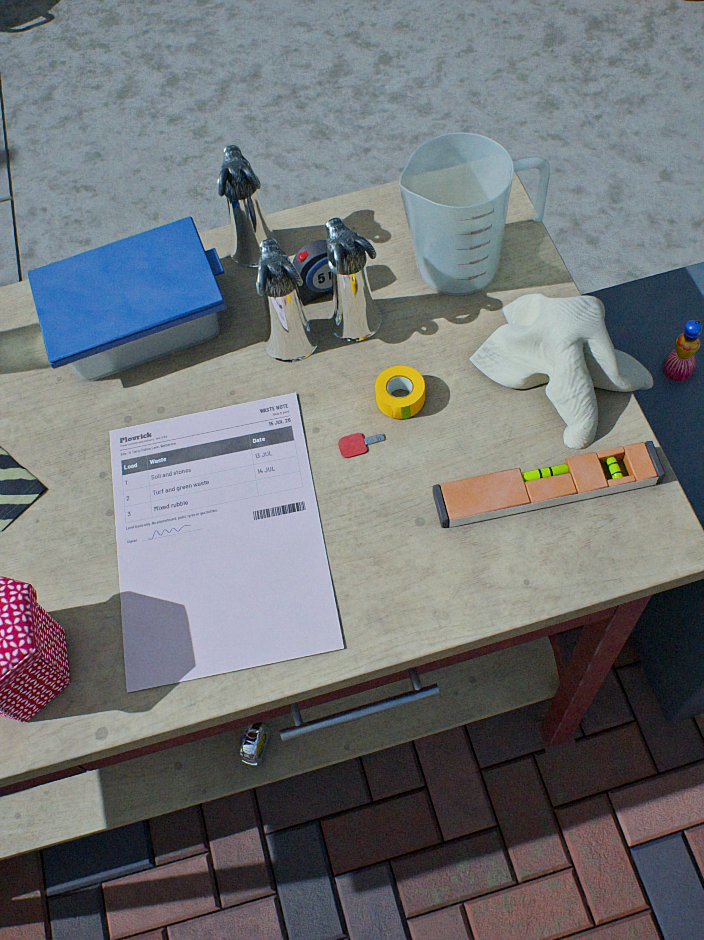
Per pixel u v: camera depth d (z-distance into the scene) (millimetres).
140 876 1589
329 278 1053
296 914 1540
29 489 982
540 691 1484
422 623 877
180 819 1631
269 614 892
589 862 1541
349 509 942
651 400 1298
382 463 965
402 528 927
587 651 1193
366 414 996
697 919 1483
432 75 2540
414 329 1047
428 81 2529
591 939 1484
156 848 1610
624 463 940
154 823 1631
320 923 1530
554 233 2223
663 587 891
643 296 1388
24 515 970
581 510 921
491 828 1588
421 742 1665
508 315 1028
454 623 875
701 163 2299
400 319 1055
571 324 926
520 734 1657
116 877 1596
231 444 990
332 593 897
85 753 843
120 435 1007
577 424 944
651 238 2192
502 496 916
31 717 862
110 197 2407
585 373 934
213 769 1465
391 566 908
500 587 888
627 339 1352
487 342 1011
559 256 1082
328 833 1600
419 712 1483
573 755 1630
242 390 1025
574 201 2268
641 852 1542
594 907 1507
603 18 2607
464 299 1062
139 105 2579
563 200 2273
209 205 2362
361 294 996
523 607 877
